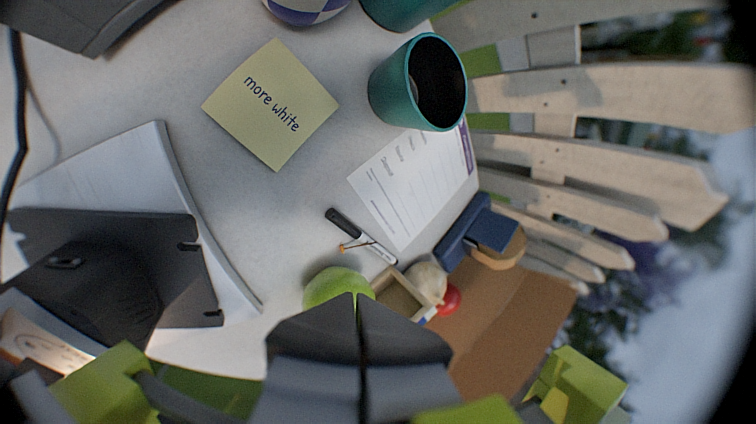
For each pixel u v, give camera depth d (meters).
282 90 0.105
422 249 0.268
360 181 0.171
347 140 0.151
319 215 0.160
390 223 0.210
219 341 0.138
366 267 0.215
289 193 0.140
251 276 0.142
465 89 0.123
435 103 0.152
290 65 0.101
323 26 0.105
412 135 0.185
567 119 0.154
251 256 0.137
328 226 0.169
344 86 0.133
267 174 0.126
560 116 0.161
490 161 0.390
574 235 0.229
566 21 0.075
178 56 0.065
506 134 0.257
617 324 0.748
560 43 0.102
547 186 0.242
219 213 0.114
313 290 0.140
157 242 0.075
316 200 0.154
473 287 0.315
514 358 0.166
